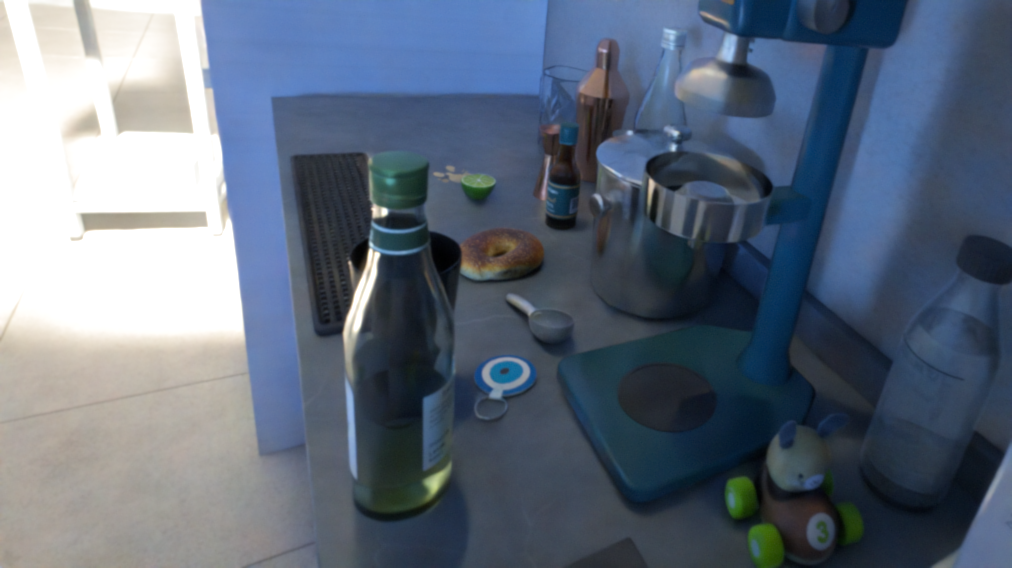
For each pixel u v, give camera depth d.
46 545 1.234
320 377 0.571
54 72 3.227
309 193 0.854
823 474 0.490
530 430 0.561
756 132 0.836
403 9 1.246
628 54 1.110
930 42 0.607
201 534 1.296
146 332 1.758
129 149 2.150
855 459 0.601
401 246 0.390
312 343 0.607
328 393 0.556
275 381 1.421
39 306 1.780
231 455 1.464
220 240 2.197
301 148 0.981
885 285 0.677
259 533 1.316
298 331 0.619
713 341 0.689
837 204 0.725
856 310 0.714
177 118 3.005
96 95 2.205
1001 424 0.577
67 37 3.707
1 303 1.768
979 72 0.567
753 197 0.551
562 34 1.347
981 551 0.433
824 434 0.504
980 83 0.567
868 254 0.693
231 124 1.172
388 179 0.371
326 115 1.117
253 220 1.259
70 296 1.834
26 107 2.833
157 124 2.911
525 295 0.742
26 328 1.702
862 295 0.705
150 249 2.086
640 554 0.465
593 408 0.566
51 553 1.223
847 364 0.701
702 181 0.529
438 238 0.576
